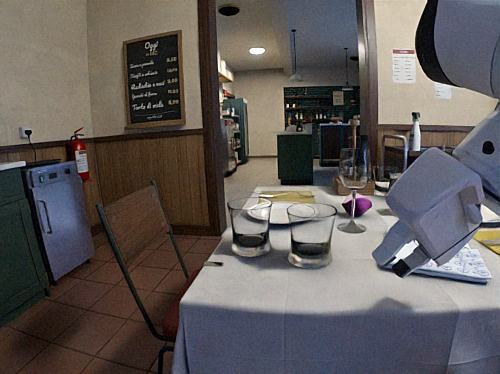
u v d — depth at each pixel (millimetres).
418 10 1789
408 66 1912
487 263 402
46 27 1866
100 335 1215
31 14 1703
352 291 381
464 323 305
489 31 173
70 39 2149
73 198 1807
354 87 8172
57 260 1631
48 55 1931
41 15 1796
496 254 427
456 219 239
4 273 1204
